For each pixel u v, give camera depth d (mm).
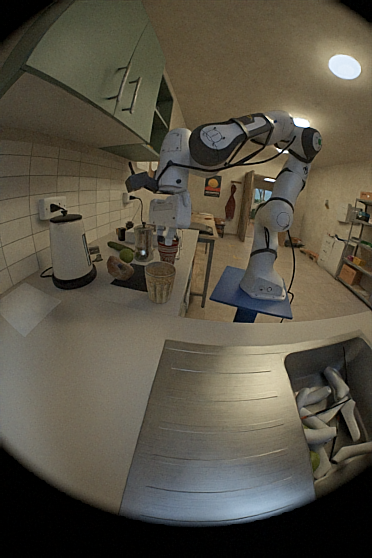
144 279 529
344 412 121
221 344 307
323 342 278
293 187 488
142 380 202
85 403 123
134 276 537
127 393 170
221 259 3136
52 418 65
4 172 206
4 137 153
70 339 234
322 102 1049
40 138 309
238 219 4996
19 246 327
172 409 157
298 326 353
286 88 1102
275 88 1180
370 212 1913
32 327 209
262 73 975
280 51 556
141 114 510
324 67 494
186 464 65
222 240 4480
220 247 3856
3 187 219
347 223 2659
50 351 183
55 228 338
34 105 143
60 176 482
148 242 649
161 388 192
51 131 325
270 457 61
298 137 386
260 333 339
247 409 157
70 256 382
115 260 458
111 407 136
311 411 186
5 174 213
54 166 431
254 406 161
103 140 567
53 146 391
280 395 173
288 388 184
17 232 314
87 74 169
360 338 250
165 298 421
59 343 212
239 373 232
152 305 410
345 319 346
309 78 760
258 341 314
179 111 2148
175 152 351
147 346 279
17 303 243
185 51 786
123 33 147
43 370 137
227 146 284
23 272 346
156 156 978
